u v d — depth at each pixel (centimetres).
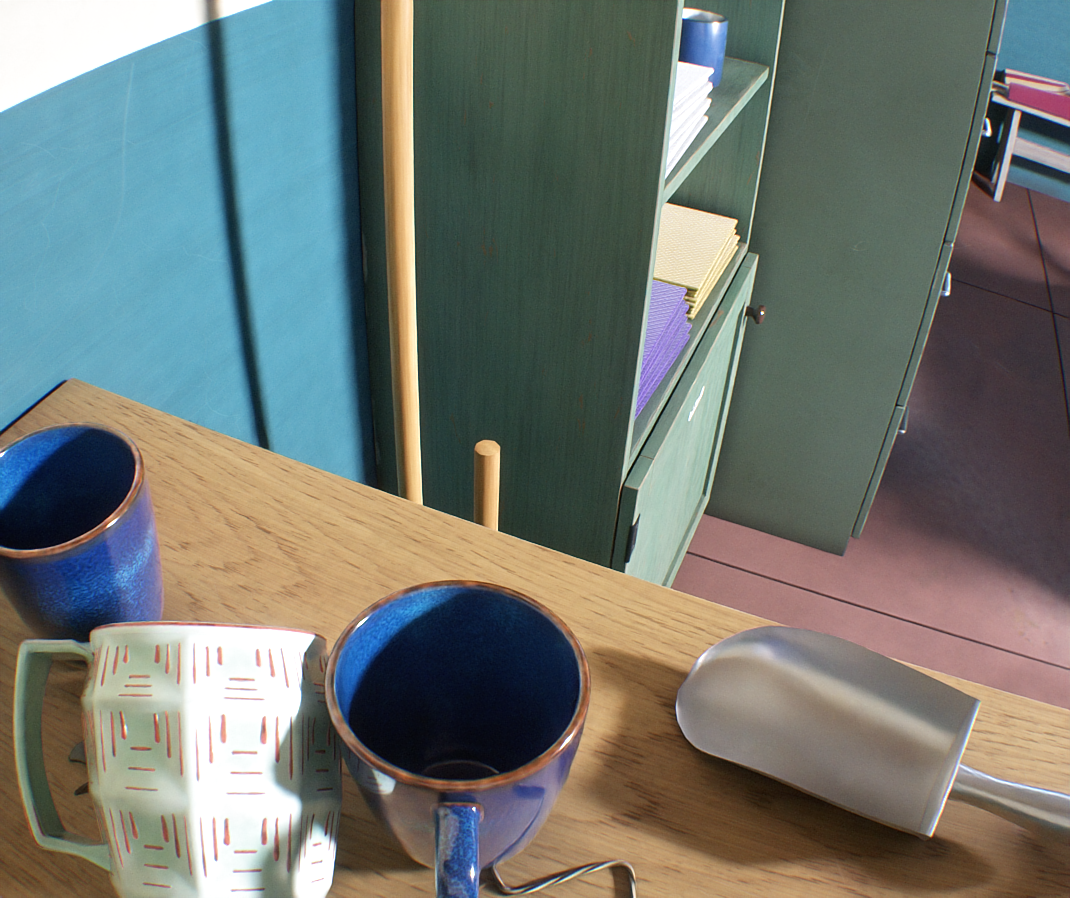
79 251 57.3
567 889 33.9
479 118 79.4
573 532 104.3
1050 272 283.1
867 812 35.4
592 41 71.0
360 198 89.8
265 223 77.0
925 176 125.6
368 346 100.9
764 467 169.0
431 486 109.6
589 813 36.7
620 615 45.5
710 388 135.4
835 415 156.3
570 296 86.6
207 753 26.7
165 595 44.8
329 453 100.4
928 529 179.7
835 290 143.2
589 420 94.2
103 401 57.3
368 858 34.5
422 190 86.3
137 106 57.7
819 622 159.9
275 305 82.4
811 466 164.5
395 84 61.0
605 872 34.5
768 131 132.6
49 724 37.8
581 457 97.5
